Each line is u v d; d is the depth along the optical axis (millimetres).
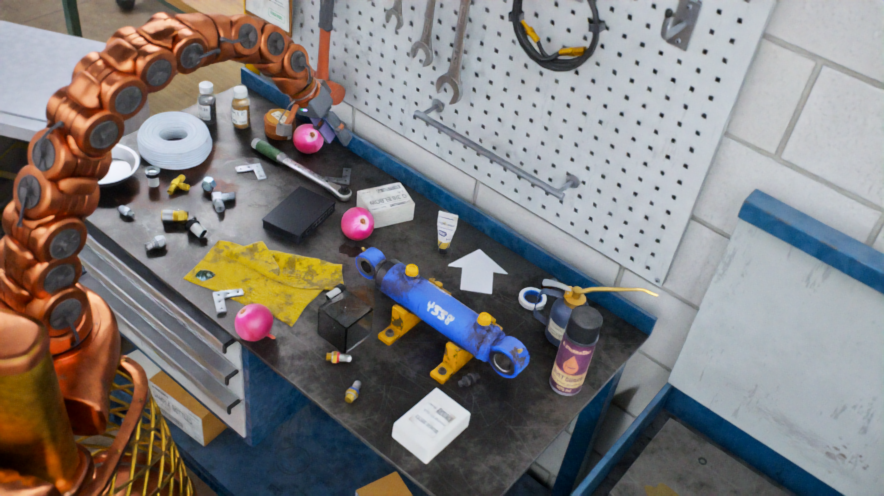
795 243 1506
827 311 1564
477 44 1869
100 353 1648
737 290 1666
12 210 1509
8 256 1520
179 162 2133
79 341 1643
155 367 2490
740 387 1772
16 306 1574
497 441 1672
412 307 1809
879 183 1479
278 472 2368
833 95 1459
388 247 2033
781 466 1809
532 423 1712
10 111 2318
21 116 2318
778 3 1446
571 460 2221
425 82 2022
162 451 1872
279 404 2059
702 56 1552
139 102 1496
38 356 1359
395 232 2074
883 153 1452
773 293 1618
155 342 2061
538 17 1736
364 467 2409
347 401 1692
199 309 1833
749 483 1739
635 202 1798
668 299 1892
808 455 1743
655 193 1755
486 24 1828
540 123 1860
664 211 1762
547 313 1935
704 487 1720
